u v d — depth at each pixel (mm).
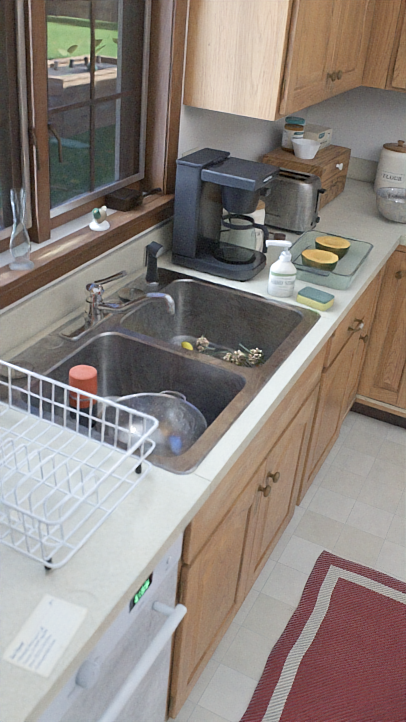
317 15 2020
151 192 2053
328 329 1897
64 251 1730
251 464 1631
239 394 1578
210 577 1602
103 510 1229
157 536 1185
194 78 2062
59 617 1025
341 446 2949
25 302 1679
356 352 2558
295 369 1700
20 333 1686
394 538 2496
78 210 1932
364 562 2385
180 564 1423
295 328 1878
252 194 2029
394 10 2590
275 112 1998
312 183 2445
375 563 2384
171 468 1335
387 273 2746
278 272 2008
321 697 1920
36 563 1112
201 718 1847
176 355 1723
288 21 1882
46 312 1760
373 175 3185
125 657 1250
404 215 2674
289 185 2447
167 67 1982
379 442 2994
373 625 2149
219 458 1381
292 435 1978
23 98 1571
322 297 1997
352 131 3161
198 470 1344
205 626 1705
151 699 1491
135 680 1158
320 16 2045
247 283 2117
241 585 1938
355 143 3178
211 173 1991
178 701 1679
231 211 2070
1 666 947
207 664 1994
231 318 2086
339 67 2377
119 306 1752
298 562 2363
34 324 1728
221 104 2059
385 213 2710
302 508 2598
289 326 2007
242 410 1525
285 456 1961
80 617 1028
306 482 2409
